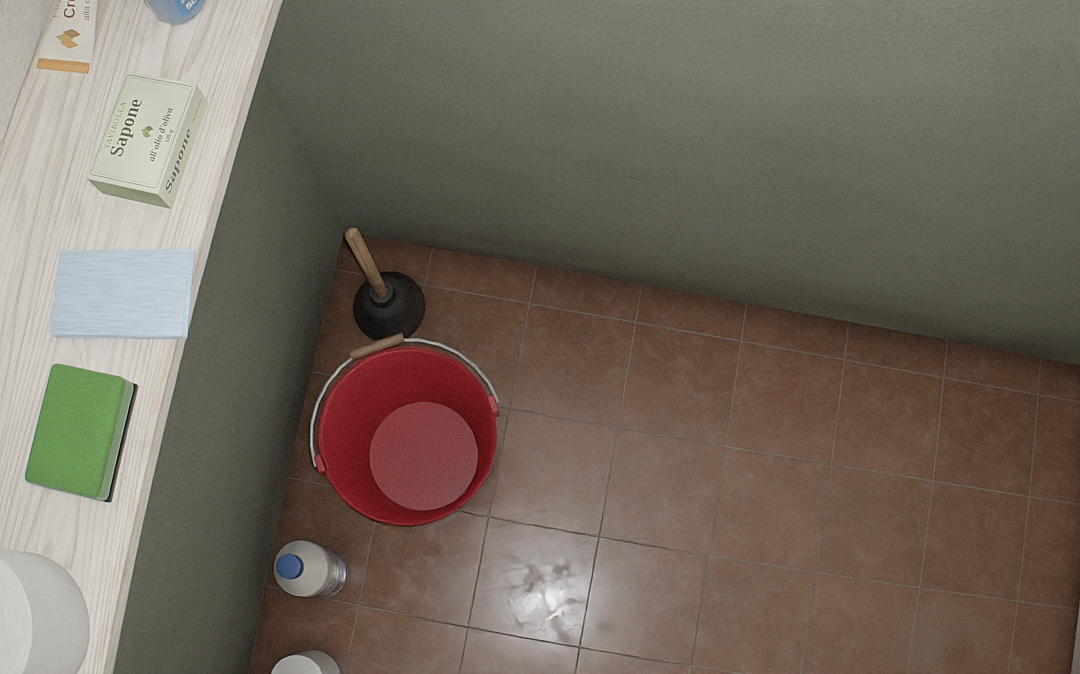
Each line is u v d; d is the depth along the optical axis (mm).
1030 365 2062
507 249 2031
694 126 1398
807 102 1276
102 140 802
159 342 800
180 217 824
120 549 762
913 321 2002
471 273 2088
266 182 1575
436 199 1836
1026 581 1961
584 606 1944
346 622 1929
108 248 817
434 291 2079
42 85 850
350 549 1961
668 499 1992
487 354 2051
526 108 1436
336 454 1808
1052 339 1946
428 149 1630
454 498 1973
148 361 796
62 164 833
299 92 1503
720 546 1973
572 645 1927
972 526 1986
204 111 843
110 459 756
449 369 1822
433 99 1456
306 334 1960
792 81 1234
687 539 1975
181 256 805
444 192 1797
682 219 1725
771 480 2003
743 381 2047
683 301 2082
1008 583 1960
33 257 814
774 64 1205
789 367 2054
